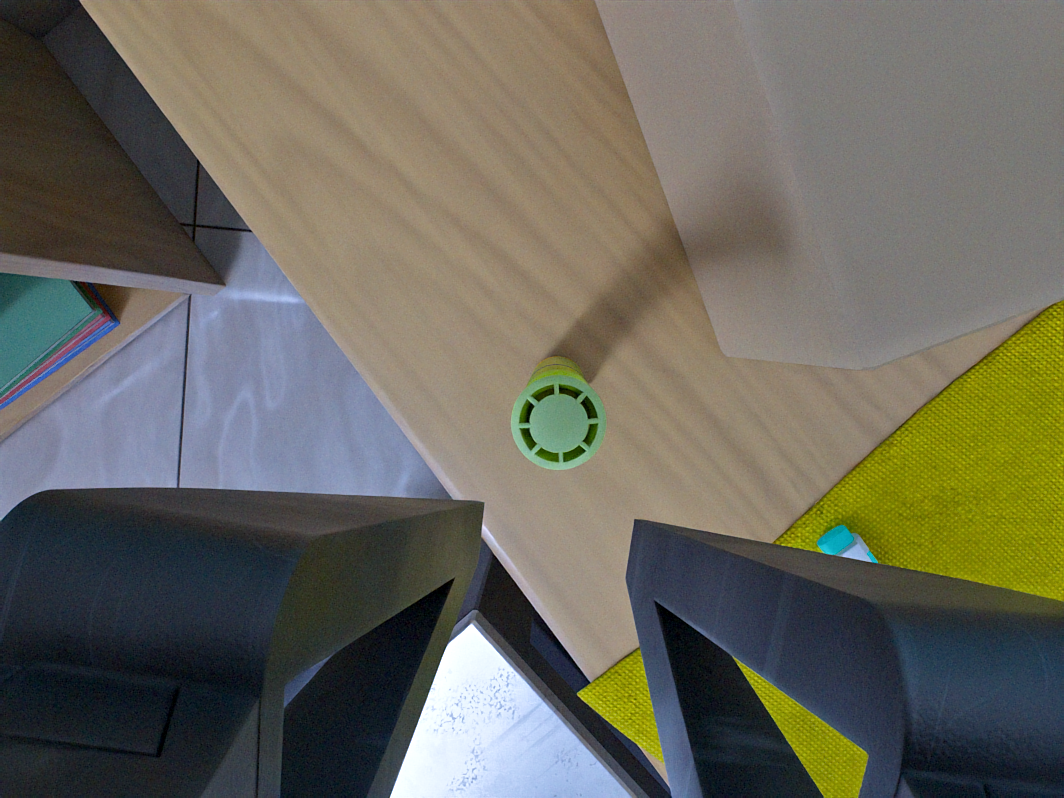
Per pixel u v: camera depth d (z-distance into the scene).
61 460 1.036
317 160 0.262
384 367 0.267
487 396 0.267
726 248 0.203
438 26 0.258
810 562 0.079
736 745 0.091
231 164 0.263
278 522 0.060
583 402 0.149
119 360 1.024
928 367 0.262
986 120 0.138
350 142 0.261
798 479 0.266
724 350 0.254
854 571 0.074
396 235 0.263
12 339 0.878
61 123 0.873
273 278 1.011
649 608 0.113
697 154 0.197
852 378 0.263
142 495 0.063
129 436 1.032
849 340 0.143
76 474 1.037
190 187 1.005
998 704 0.050
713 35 0.153
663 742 0.100
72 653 0.050
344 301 0.265
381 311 0.265
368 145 0.261
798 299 0.161
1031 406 0.261
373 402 1.020
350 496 0.095
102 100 0.999
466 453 0.268
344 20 0.258
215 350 1.020
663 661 0.103
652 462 0.267
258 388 1.022
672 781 0.095
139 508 0.056
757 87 0.141
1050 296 0.141
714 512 0.268
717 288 0.231
